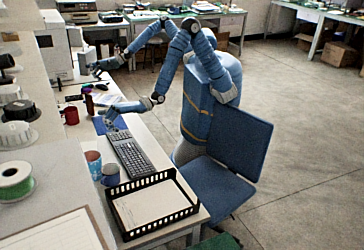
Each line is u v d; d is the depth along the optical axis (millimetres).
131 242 1167
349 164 2846
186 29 1573
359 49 5426
